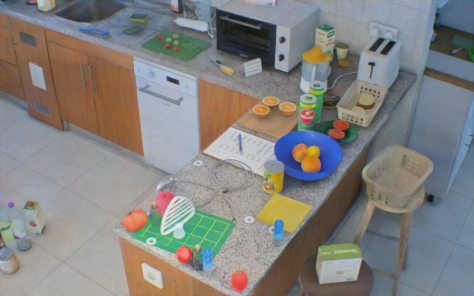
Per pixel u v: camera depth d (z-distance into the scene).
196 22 3.249
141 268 2.022
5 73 4.102
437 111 3.076
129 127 3.538
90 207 3.407
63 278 2.955
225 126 3.047
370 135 2.438
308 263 2.200
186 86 3.029
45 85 3.856
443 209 3.394
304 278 2.139
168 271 1.921
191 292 1.909
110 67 3.343
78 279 2.953
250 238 1.952
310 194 2.133
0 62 4.067
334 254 2.064
